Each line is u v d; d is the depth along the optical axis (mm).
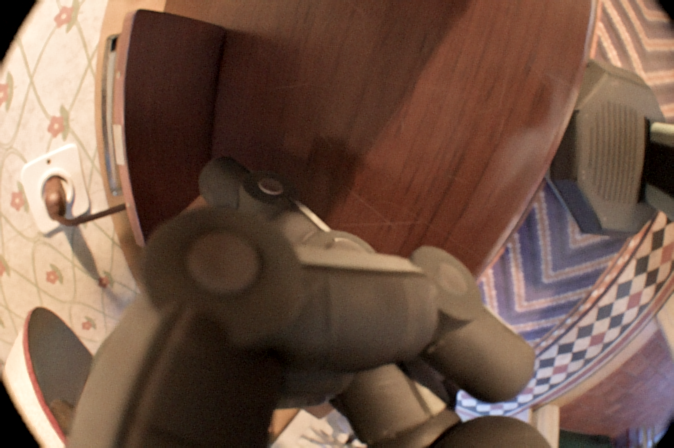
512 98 58
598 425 649
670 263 315
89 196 154
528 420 896
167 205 102
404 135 81
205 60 92
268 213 66
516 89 56
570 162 420
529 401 977
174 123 89
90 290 178
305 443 945
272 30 86
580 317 690
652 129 195
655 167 210
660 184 196
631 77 204
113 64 69
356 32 72
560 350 788
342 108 88
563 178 456
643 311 449
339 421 808
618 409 520
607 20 227
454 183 79
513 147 64
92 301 182
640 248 446
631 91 215
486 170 72
